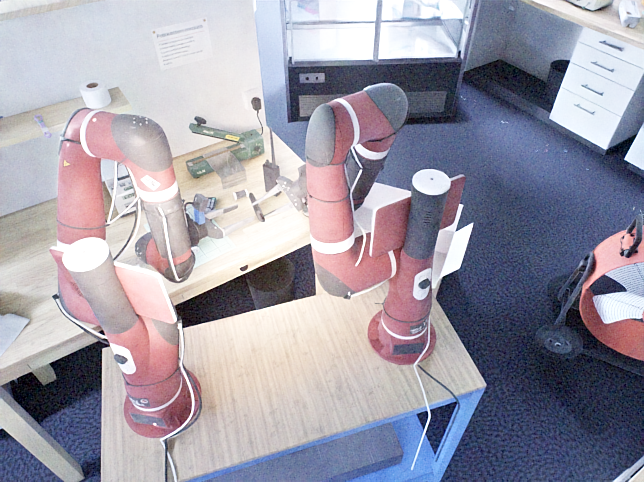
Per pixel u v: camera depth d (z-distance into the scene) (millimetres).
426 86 3591
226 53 1910
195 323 2548
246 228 1754
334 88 3563
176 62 1821
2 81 1550
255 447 1258
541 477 2005
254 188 1912
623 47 3086
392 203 1080
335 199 1053
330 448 1845
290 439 1272
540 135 3750
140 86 1803
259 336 1494
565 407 2216
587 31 3239
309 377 1396
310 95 3593
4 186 1753
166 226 1166
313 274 2779
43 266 1631
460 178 1143
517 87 4093
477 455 2069
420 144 3674
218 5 1779
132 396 1204
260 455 1245
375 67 3463
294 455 1828
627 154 3344
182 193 1893
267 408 1332
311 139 998
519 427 2152
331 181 1024
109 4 1584
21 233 1742
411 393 1360
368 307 1569
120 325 1025
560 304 2606
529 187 3313
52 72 1613
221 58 1911
